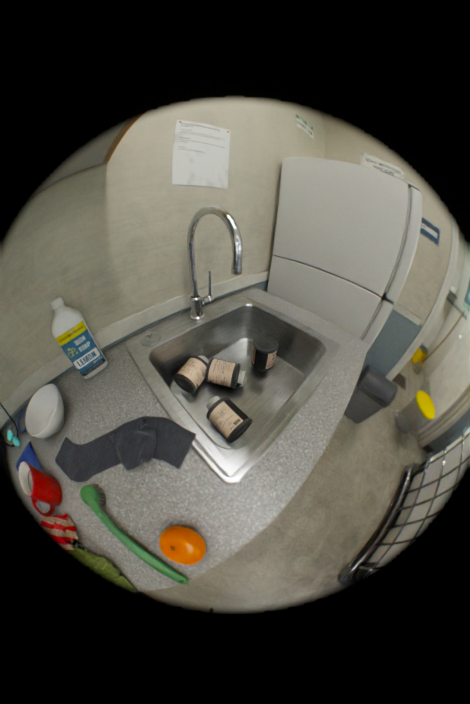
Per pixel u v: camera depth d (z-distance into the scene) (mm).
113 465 221
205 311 613
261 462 258
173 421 304
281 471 246
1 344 132
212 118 140
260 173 428
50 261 197
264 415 502
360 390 1006
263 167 411
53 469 165
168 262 457
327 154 467
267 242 713
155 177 254
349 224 418
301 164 361
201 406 516
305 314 641
